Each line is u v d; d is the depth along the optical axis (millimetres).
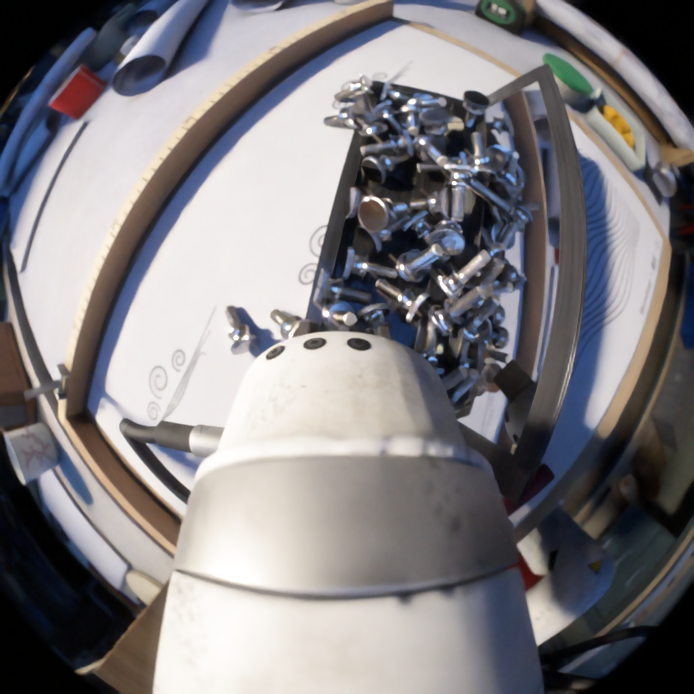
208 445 70
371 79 140
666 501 502
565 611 92
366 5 98
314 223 157
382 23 126
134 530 197
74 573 724
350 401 60
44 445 176
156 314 173
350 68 140
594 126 121
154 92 166
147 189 138
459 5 111
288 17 141
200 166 159
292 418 57
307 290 161
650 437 678
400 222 143
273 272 162
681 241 636
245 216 160
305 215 157
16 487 615
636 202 121
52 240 198
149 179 134
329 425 54
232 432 61
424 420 60
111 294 169
